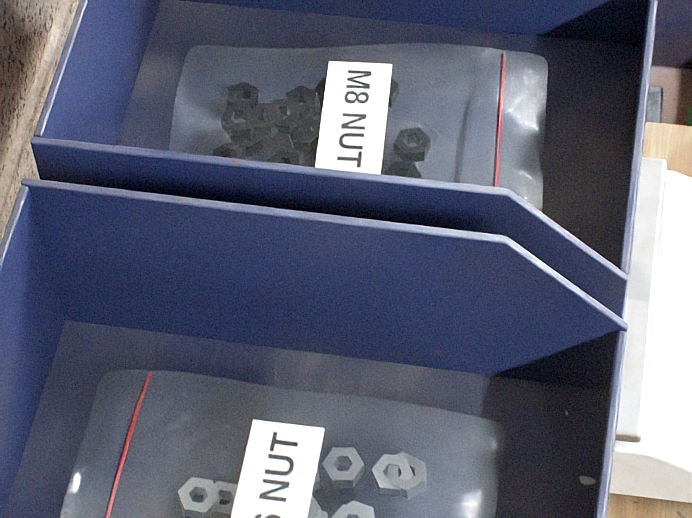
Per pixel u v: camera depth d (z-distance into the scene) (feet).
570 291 1.881
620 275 1.947
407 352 2.020
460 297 1.922
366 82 2.188
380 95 2.176
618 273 1.946
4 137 2.267
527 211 1.886
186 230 1.913
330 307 1.978
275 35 2.326
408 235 1.855
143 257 1.965
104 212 1.913
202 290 1.994
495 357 1.998
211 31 2.334
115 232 1.938
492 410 2.004
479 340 1.978
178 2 2.364
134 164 1.931
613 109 2.238
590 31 2.287
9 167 2.323
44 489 1.968
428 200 1.898
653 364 4.426
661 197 4.645
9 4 2.231
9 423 1.931
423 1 2.293
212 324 2.043
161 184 1.950
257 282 1.965
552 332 1.943
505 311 1.928
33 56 2.345
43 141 1.931
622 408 4.298
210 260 1.948
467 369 2.025
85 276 2.012
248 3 2.347
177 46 2.321
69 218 1.933
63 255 1.988
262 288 1.972
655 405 4.361
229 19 2.344
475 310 1.936
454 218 1.914
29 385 1.983
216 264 1.952
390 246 1.874
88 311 2.066
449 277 1.898
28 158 2.368
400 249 1.875
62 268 2.008
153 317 2.053
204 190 1.946
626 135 2.215
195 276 1.976
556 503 1.937
